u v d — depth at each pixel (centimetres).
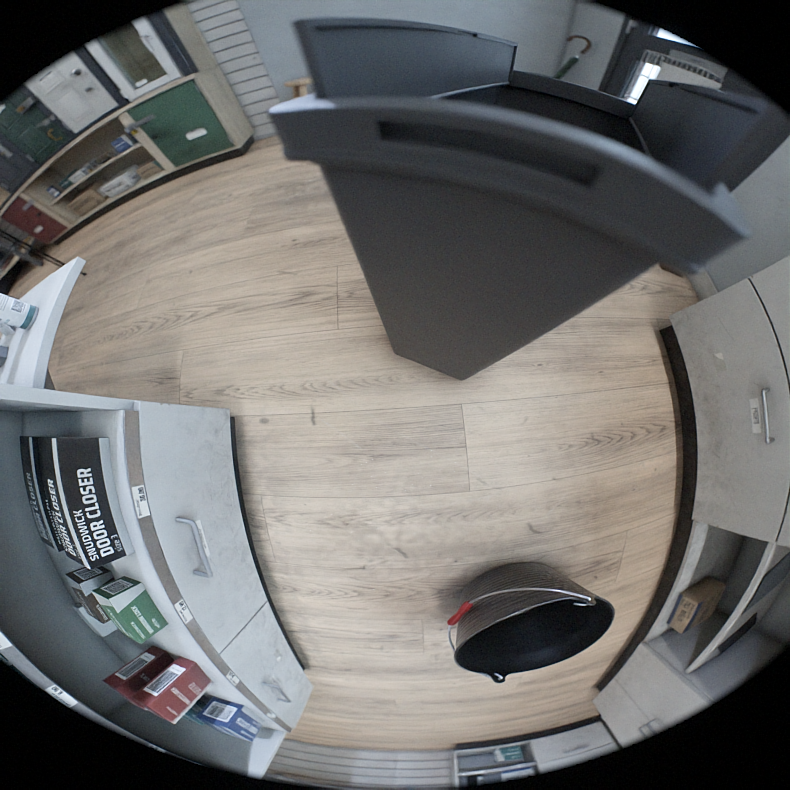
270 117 6.7
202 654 17.7
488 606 33.4
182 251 77.0
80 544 15.5
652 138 7.0
